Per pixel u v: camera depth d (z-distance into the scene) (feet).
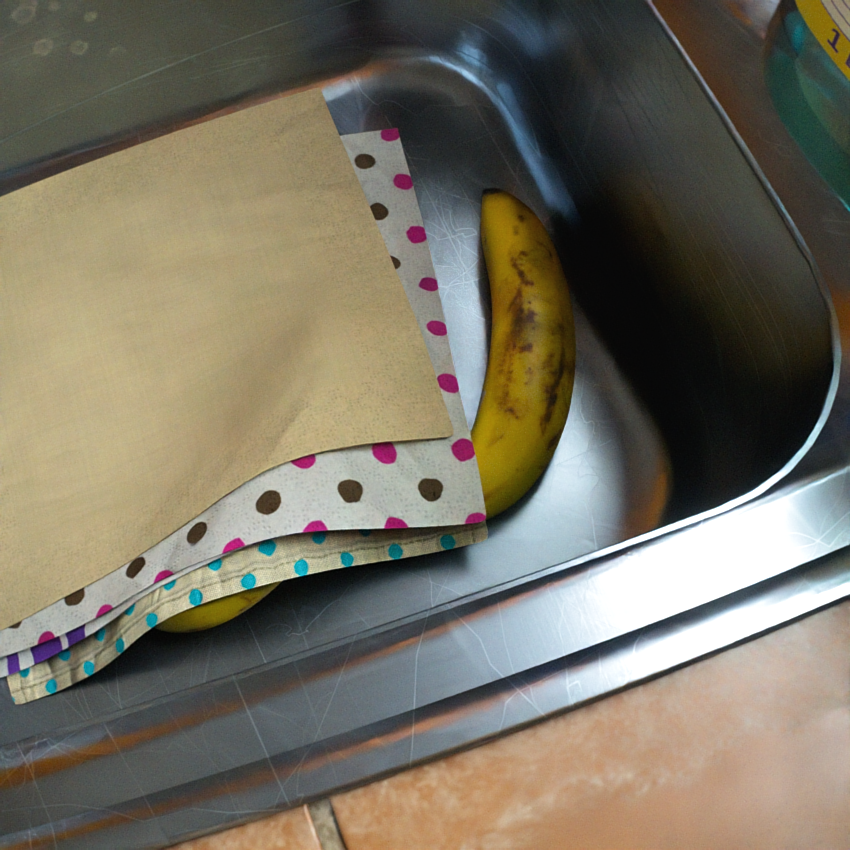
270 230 1.727
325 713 0.916
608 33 1.384
